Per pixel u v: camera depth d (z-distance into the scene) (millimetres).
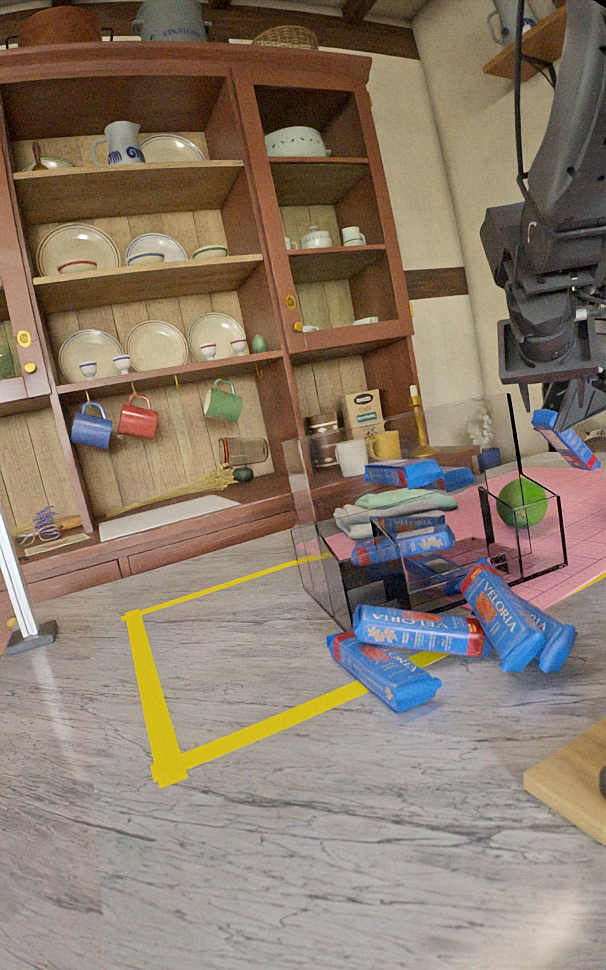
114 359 1304
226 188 1454
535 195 331
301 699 391
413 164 1895
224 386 1652
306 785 296
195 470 1636
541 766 253
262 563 779
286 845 252
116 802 307
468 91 1720
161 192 1387
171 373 1301
